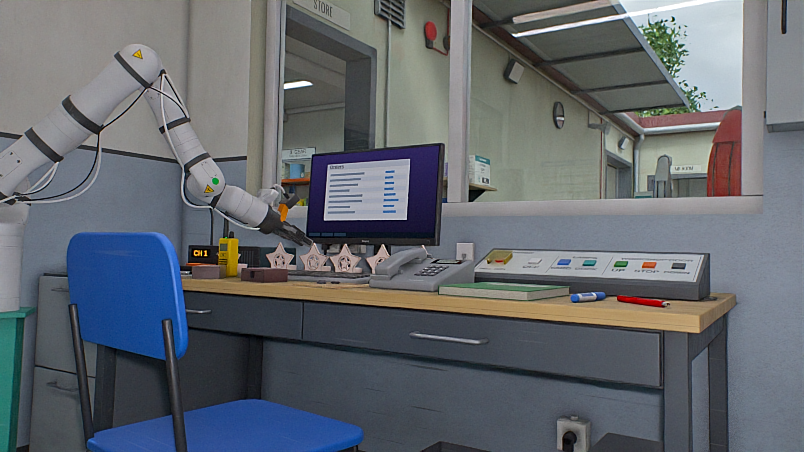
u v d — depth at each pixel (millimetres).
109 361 1956
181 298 978
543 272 1562
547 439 1907
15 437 1479
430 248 2156
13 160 1407
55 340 2227
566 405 1880
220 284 1655
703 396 1688
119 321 1099
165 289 987
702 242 1706
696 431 1693
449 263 1572
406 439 2171
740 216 1661
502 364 1224
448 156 2240
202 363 2363
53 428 2204
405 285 1465
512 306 1216
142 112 2689
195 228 2807
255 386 2477
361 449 2269
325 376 2374
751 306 1639
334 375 2351
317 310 1479
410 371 2175
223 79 2756
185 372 2298
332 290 1454
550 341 1175
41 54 2341
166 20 2796
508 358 1218
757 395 1623
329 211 2122
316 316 1480
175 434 994
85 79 2479
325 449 1191
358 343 1411
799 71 1503
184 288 1730
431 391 2127
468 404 2052
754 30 1749
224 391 2453
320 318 1473
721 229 1683
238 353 2514
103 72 1423
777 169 1623
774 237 1619
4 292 1421
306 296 1496
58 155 1437
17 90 2269
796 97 1503
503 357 1224
